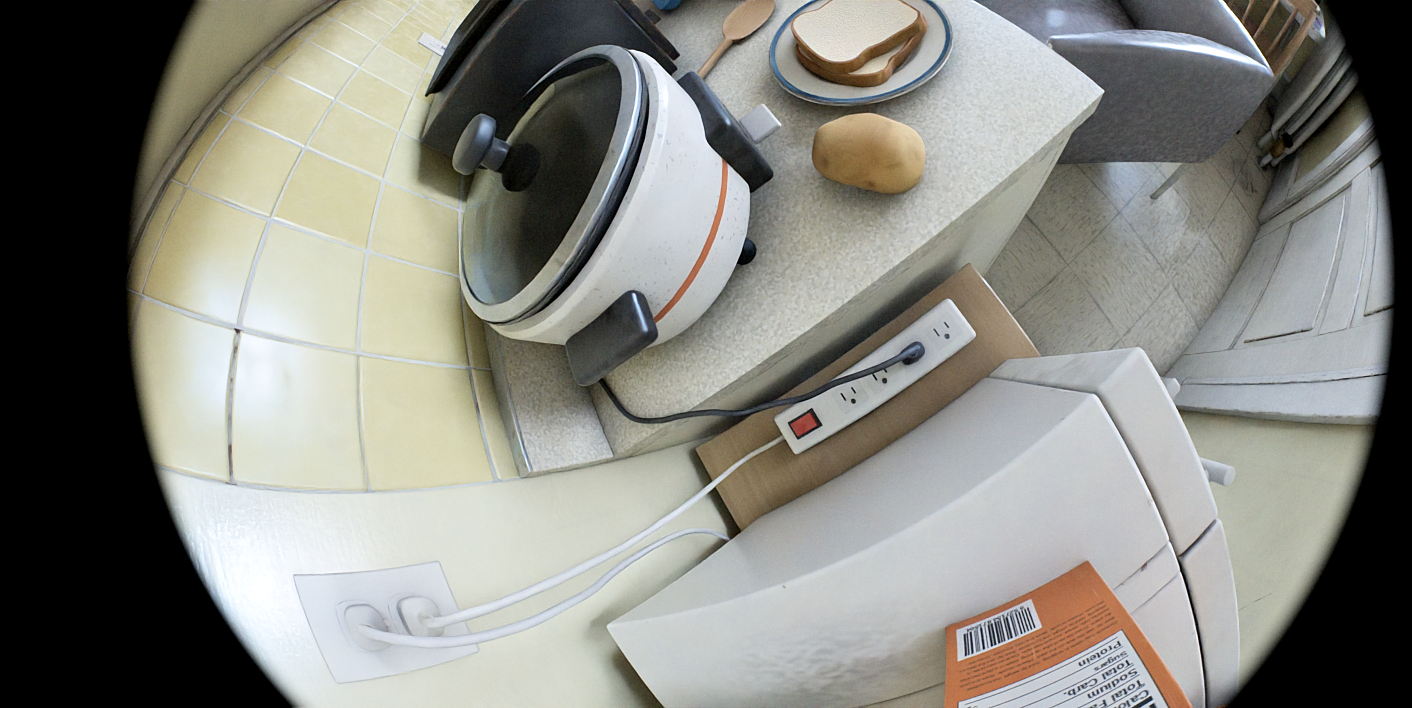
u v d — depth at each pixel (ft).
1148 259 2.526
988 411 0.640
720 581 0.576
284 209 0.432
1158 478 0.244
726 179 0.817
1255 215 1.681
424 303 0.834
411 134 1.062
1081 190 3.005
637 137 0.578
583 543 0.815
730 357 0.994
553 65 1.010
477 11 1.226
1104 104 1.551
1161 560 0.194
